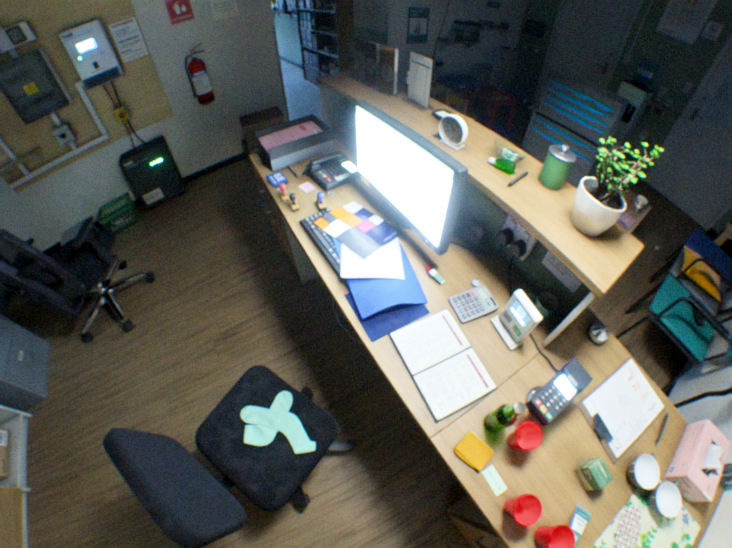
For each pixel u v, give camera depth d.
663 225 2.380
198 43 1.829
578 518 0.560
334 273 1.054
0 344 1.138
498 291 1.008
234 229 2.241
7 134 1.345
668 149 2.435
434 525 1.123
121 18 1.369
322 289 1.909
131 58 1.600
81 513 1.000
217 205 2.427
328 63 3.702
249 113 2.552
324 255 1.090
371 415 1.455
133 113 1.899
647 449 0.649
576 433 0.709
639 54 2.203
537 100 3.706
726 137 1.845
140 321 1.742
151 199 2.371
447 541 1.073
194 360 1.602
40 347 1.468
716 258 1.504
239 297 1.870
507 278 1.041
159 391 1.471
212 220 2.313
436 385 0.810
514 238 0.950
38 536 0.882
